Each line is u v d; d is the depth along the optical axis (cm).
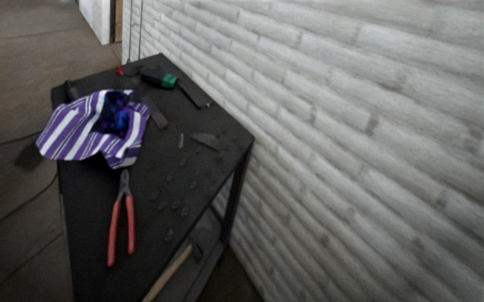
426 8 40.2
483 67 35.3
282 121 66.3
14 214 91.5
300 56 60.4
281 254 70.0
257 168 76.5
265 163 72.9
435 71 39.9
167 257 38.5
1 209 92.5
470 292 38.1
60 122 57.3
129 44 172.1
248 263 83.2
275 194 70.4
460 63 37.2
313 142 59.0
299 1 59.6
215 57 90.3
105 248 38.4
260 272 78.1
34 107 150.7
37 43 242.6
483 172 36.2
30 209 94.0
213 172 55.5
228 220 77.8
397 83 44.4
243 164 69.7
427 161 41.3
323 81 56.1
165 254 38.8
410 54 42.2
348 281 54.1
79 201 44.8
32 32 268.7
